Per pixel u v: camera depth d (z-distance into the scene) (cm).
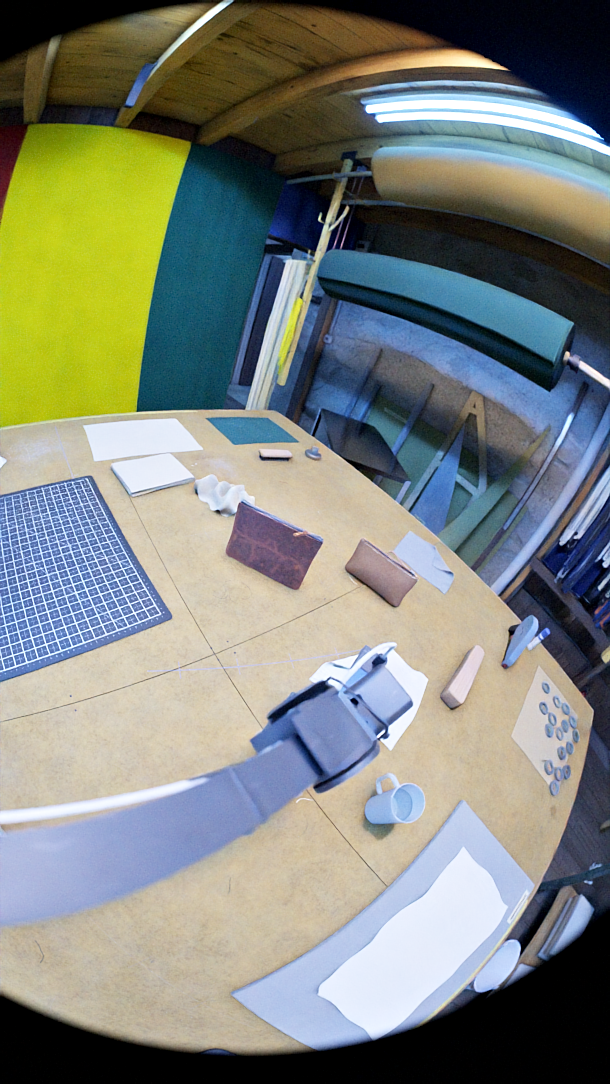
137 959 14.1
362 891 28.6
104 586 69.0
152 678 56.3
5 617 54.9
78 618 61.0
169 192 134.7
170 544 85.1
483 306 87.0
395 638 77.2
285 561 79.3
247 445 143.1
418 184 74.0
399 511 132.0
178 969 13.9
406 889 27.3
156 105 70.5
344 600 84.1
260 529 77.8
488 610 94.7
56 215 111.5
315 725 17.7
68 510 84.3
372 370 266.7
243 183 147.6
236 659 64.0
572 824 68.1
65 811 9.2
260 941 20.5
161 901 24.7
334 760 15.8
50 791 34.1
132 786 39.6
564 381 131.9
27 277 132.2
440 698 64.3
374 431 230.2
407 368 237.1
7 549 67.9
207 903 25.8
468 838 34.4
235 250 189.2
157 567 77.9
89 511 86.3
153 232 153.0
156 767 43.4
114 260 155.6
